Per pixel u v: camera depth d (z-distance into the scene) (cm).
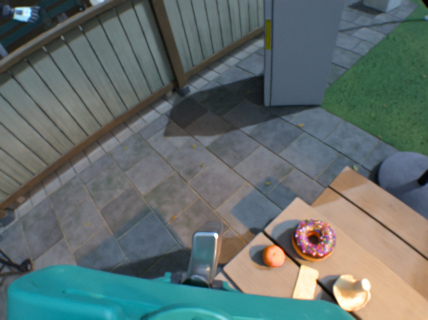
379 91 179.3
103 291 12.5
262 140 173.0
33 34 287.3
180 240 141.5
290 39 141.9
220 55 222.9
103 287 13.0
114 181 177.2
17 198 170.0
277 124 179.1
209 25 195.7
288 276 54.3
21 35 274.9
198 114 202.3
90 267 141.5
